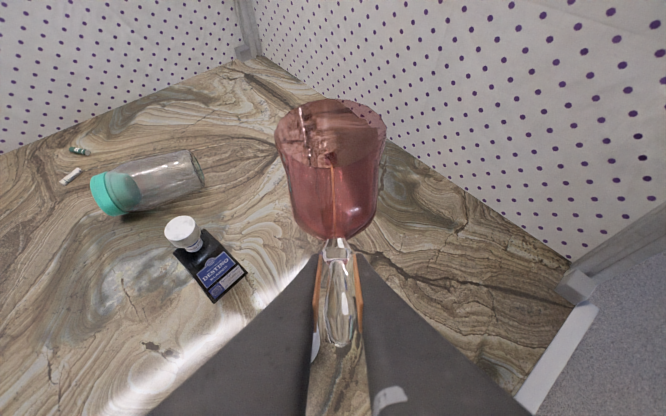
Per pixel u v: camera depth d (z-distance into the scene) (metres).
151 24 0.786
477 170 0.598
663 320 1.252
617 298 1.309
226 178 0.686
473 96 0.517
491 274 0.540
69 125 0.803
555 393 1.109
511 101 0.473
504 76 0.460
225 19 0.899
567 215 0.508
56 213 0.637
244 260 0.565
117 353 0.474
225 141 0.760
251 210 0.632
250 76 0.933
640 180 0.402
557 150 0.462
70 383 0.451
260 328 0.094
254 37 0.956
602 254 0.459
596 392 1.108
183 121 0.810
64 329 0.497
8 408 0.434
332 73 0.779
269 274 0.548
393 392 0.071
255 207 0.637
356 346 0.474
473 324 0.490
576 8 0.356
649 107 0.356
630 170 0.405
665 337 1.213
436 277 0.538
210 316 0.505
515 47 0.427
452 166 0.643
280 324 0.096
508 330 0.484
